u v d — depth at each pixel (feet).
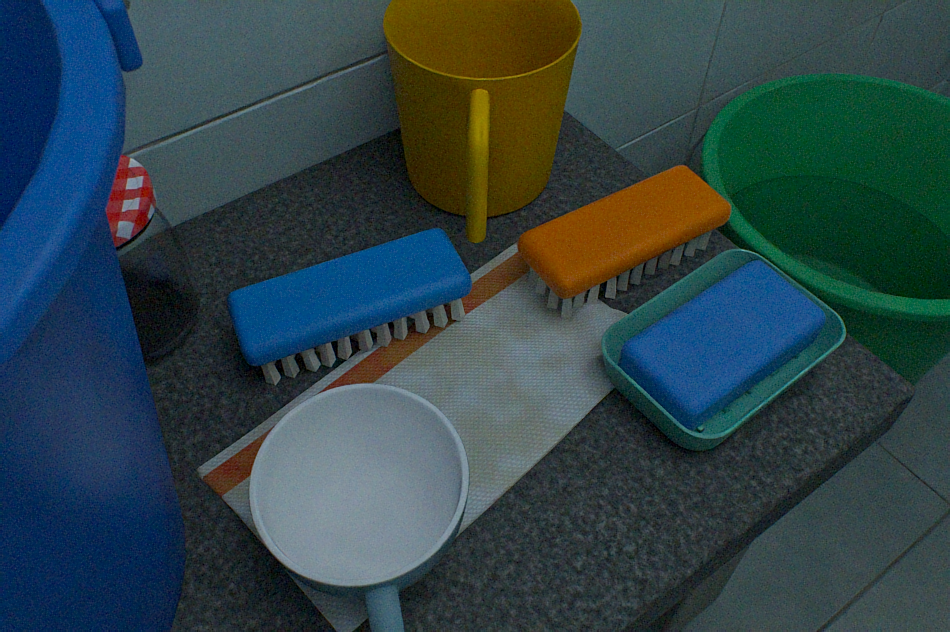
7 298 0.570
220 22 1.589
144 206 1.381
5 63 0.965
